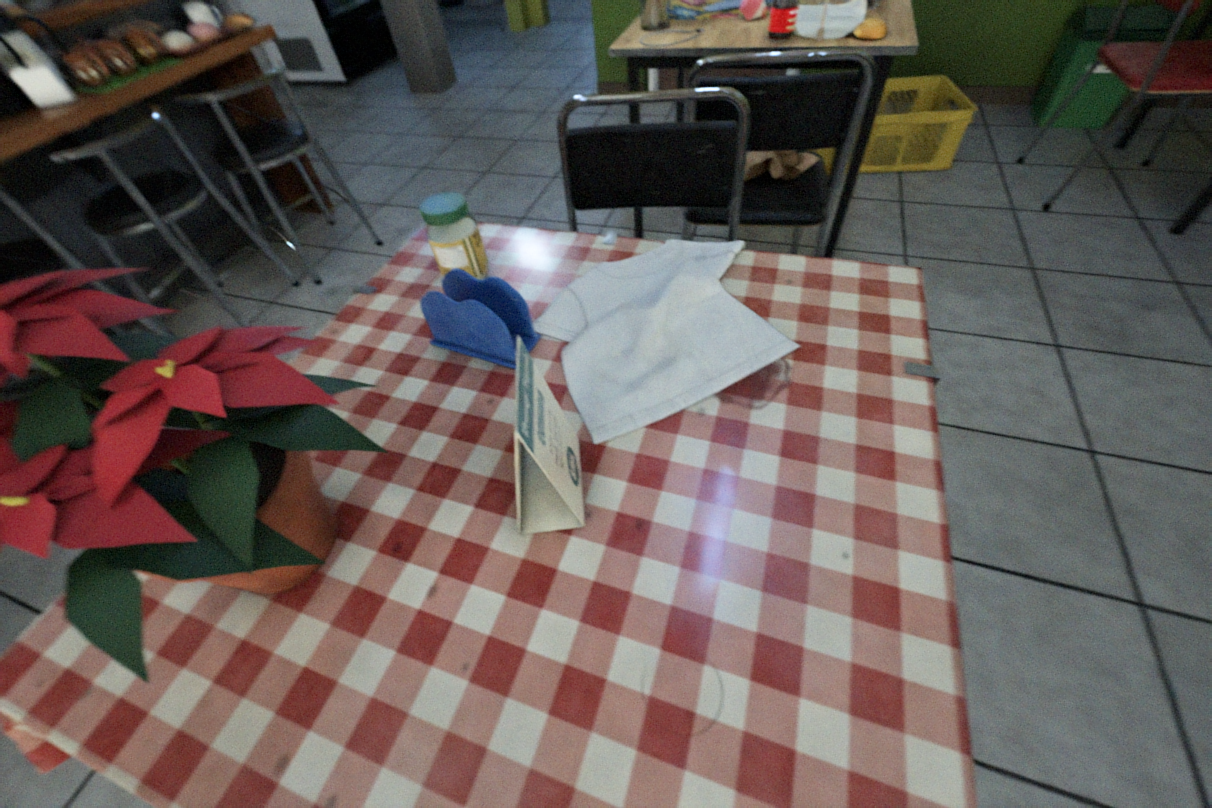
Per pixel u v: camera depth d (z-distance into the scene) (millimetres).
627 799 349
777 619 414
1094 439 1310
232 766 386
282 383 303
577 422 570
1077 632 1031
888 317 629
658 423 557
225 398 286
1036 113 2430
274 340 329
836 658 392
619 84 3138
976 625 1058
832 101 1109
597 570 456
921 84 2327
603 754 367
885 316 630
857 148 1470
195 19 1924
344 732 393
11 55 1507
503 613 440
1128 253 1762
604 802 349
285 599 468
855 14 1424
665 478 511
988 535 1177
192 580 382
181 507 317
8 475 278
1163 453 1266
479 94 3494
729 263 718
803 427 535
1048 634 1034
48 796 1026
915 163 2233
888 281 673
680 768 357
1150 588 1070
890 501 471
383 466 557
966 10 2387
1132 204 1941
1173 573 1085
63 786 1035
